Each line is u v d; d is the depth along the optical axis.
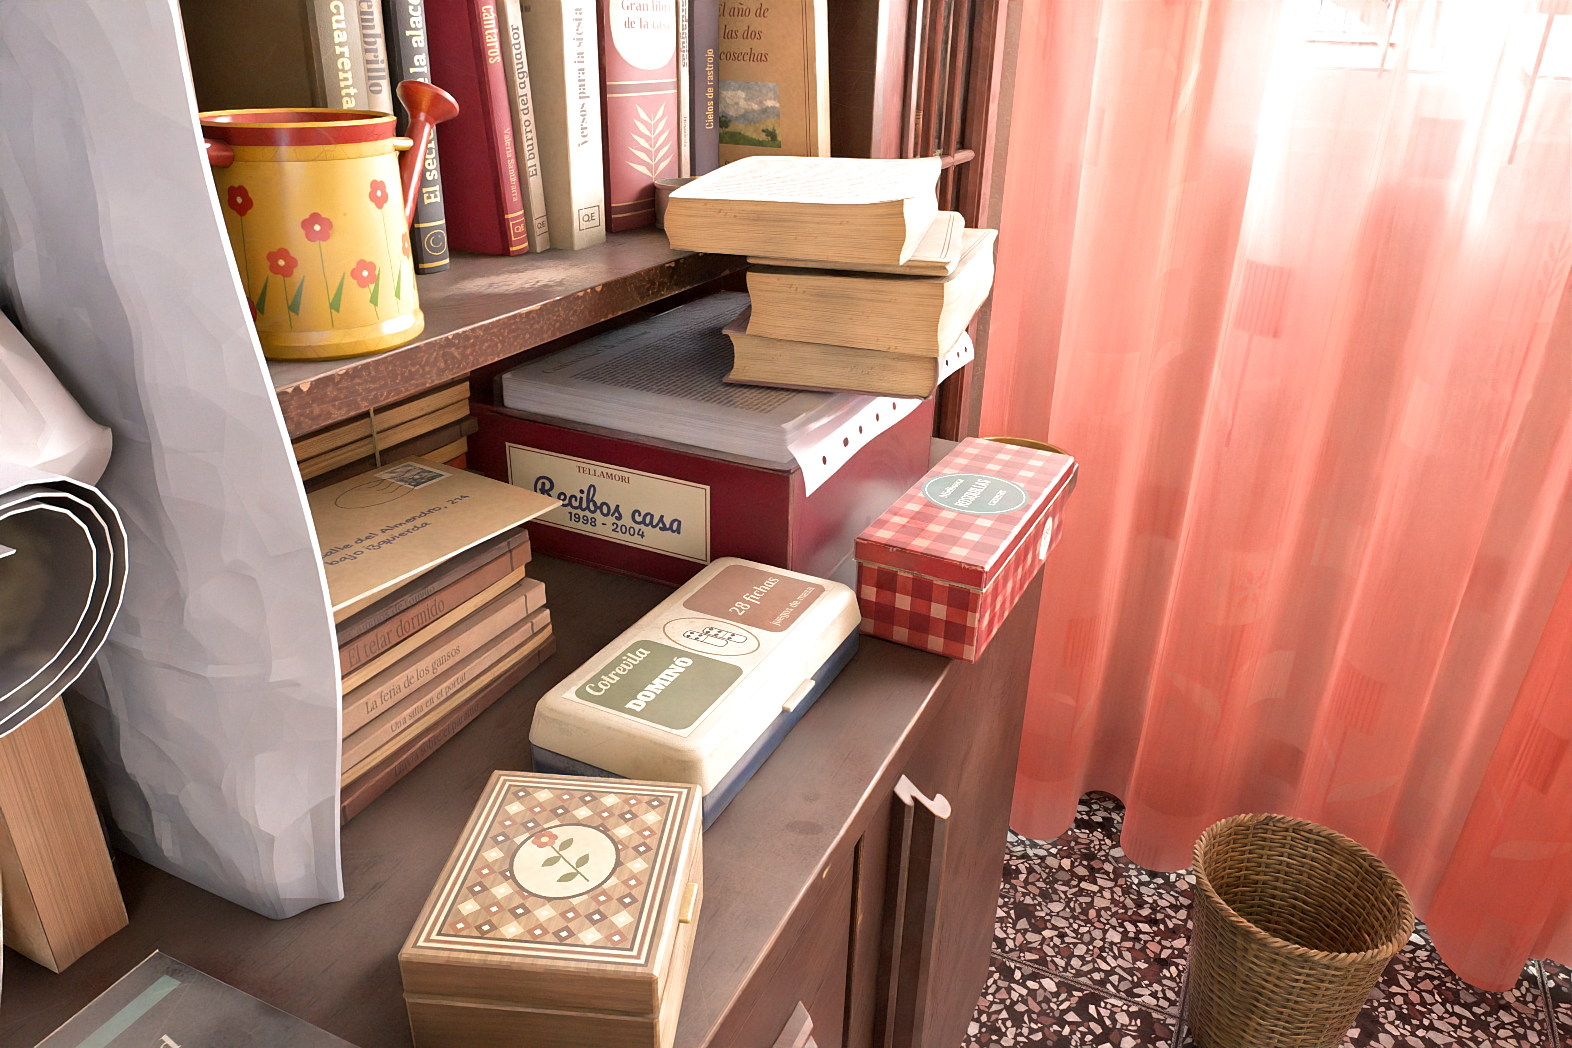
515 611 0.571
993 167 1.376
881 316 0.596
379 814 0.481
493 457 0.705
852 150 0.852
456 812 0.484
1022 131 1.241
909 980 0.656
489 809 0.399
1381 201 1.129
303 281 0.408
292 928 0.419
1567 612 1.139
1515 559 1.206
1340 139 1.040
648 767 0.468
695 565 0.663
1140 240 1.158
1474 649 1.266
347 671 0.480
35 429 0.308
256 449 0.344
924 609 0.607
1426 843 1.364
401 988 0.395
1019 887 1.454
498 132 0.582
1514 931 1.243
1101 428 1.249
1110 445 1.260
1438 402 1.118
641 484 0.658
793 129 0.817
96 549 0.252
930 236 0.652
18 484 0.215
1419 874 1.376
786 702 0.525
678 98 0.730
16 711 0.240
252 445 0.343
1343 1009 1.093
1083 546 1.314
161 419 0.332
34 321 0.337
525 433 0.685
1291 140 1.064
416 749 0.508
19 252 0.329
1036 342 1.356
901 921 0.629
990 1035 1.237
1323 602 1.327
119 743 0.412
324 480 0.594
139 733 0.409
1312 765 1.361
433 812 0.483
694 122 0.758
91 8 0.283
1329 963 1.044
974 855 0.883
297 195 0.396
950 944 0.864
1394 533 1.189
